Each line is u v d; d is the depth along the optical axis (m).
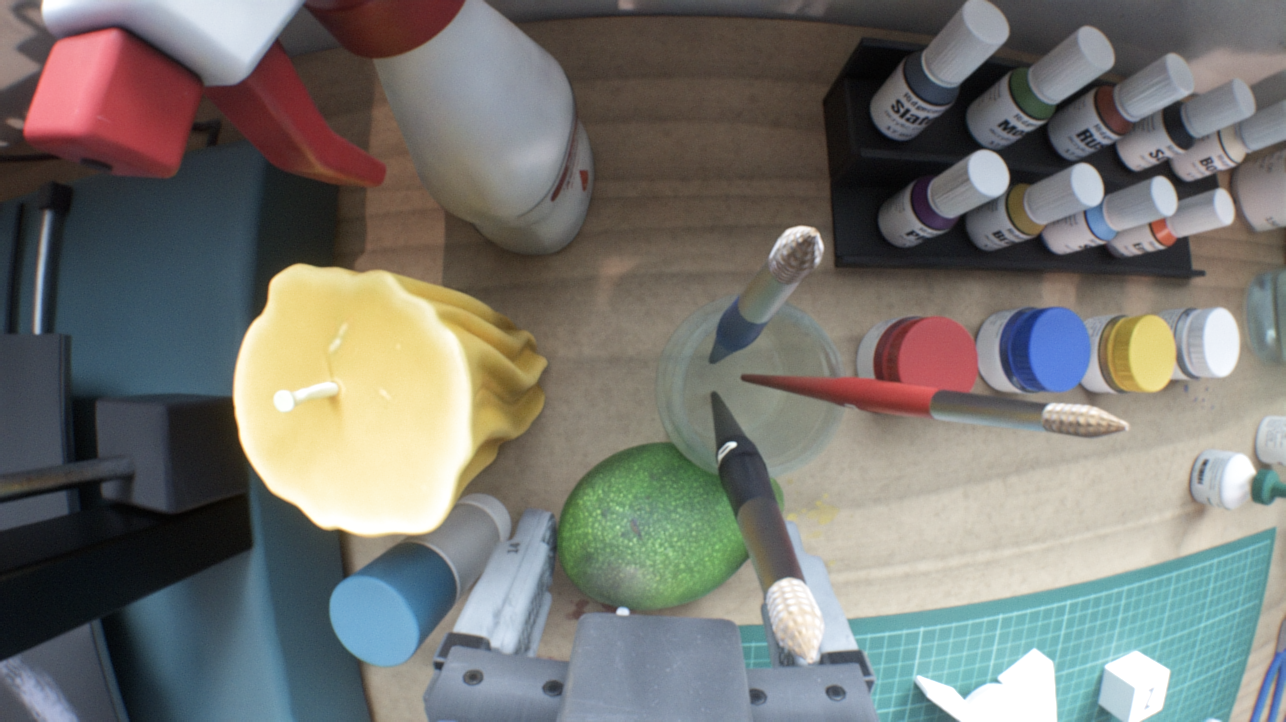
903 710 0.226
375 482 0.108
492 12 0.116
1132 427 0.241
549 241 0.214
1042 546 0.236
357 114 0.243
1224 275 0.248
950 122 0.213
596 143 0.244
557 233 0.212
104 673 0.117
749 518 0.082
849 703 0.092
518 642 0.131
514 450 0.235
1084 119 0.184
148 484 0.118
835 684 0.098
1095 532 0.237
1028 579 0.235
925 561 0.235
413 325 0.110
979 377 0.241
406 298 0.111
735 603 0.232
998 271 0.244
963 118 0.213
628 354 0.238
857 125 0.212
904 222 0.212
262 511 0.164
